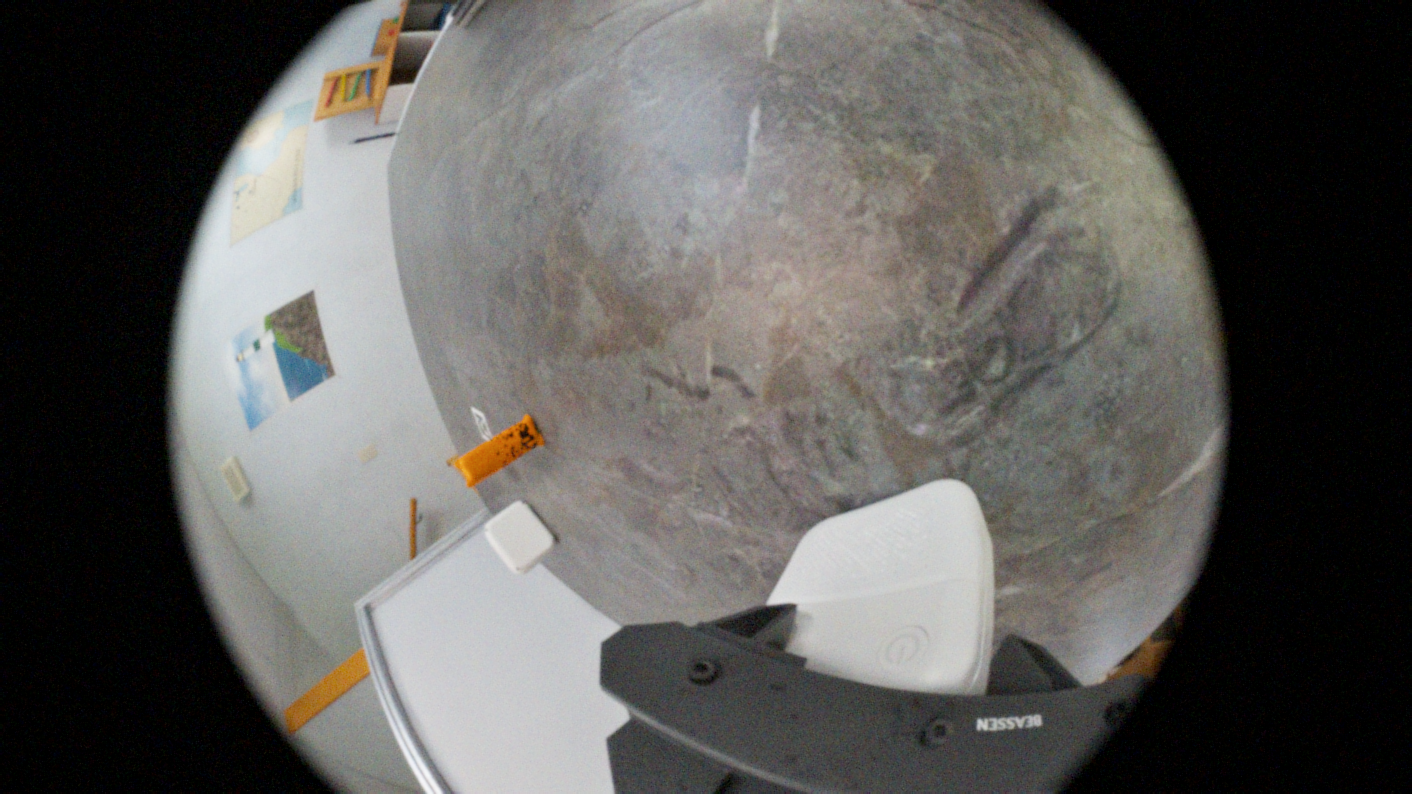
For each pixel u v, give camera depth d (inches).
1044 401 3.35
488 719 14.56
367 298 38.41
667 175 5.47
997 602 4.92
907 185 3.46
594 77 4.92
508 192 8.28
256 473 18.51
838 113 3.40
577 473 13.26
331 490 34.82
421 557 29.38
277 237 16.43
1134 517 2.04
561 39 4.53
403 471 49.87
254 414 18.64
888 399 5.15
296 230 19.98
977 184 2.79
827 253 4.69
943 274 3.77
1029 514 4.00
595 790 10.68
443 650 19.80
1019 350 3.41
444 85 7.81
